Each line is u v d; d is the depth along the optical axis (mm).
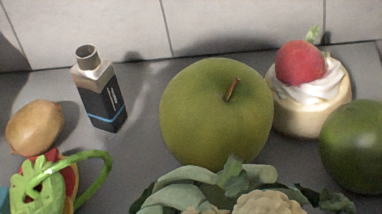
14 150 560
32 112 554
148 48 635
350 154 454
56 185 492
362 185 464
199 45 630
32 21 614
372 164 452
